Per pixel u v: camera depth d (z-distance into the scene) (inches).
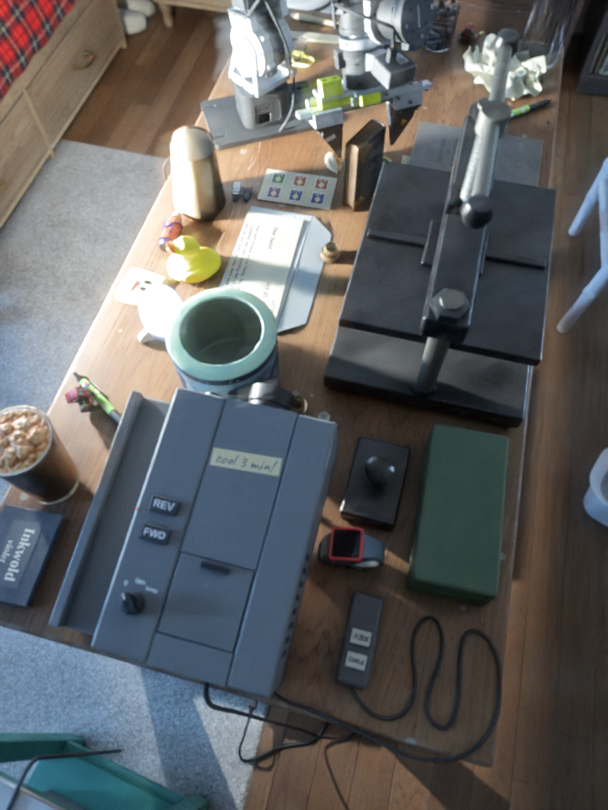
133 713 54.63
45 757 32.46
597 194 74.27
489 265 31.71
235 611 23.89
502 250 32.18
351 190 39.56
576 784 51.93
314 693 26.97
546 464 65.74
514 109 44.71
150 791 47.28
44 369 71.81
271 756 53.13
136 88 96.56
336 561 27.73
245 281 37.47
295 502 25.08
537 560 60.90
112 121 92.89
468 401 32.00
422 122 43.04
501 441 30.04
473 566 27.18
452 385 32.47
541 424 68.01
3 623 28.53
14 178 81.33
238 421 26.30
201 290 37.64
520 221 33.14
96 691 55.50
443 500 28.64
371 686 27.08
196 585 24.28
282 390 27.50
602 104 93.59
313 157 43.14
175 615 23.97
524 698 55.08
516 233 32.74
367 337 33.97
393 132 37.01
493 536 27.81
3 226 82.61
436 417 33.34
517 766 52.60
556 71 47.42
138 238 39.72
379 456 29.85
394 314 30.30
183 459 25.91
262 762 52.93
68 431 33.17
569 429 67.68
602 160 87.78
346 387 33.20
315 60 48.39
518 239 32.53
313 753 53.21
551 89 46.40
